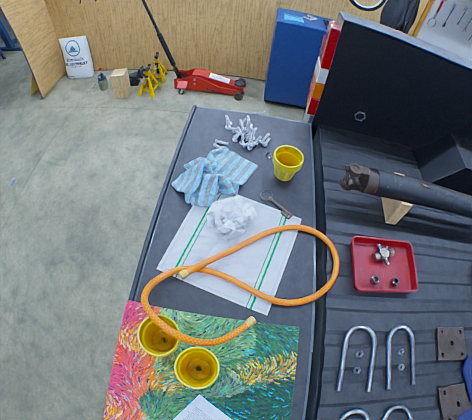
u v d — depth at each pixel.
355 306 0.800
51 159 2.137
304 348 0.721
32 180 2.007
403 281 0.841
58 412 1.173
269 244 0.882
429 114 1.031
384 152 1.165
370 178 0.850
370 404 0.635
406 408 0.604
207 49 2.650
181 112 2.525
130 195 2.005
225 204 0.929
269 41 2.495
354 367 0.694
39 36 2.187
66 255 1.712
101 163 2.144
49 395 1.214
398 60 0.865
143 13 2.284
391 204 0.933
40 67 2.368
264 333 0.738
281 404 0.633
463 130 1.036
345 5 1.994
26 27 1.993
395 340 0.743
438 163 1.083
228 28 2.418
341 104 1.110
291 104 2.694
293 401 0.639
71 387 1.268
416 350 0.716
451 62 0.787
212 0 2.156
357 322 0.766
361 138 1.206
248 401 0.635
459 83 0.853
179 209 0.922
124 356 0.665
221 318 0.751
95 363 1.378
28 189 1.957
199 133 1.114
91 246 1.768
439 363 0.693
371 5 1.923
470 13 1.731
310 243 0.895
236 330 0.708
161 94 2.664
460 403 0.610
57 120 2.410
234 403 0.629
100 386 1.308
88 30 2.416
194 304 0.766
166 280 0.795
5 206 1.850
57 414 1.166
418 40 0.829
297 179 1.029
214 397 0.634
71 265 1.680
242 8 2.210
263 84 2.879
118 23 2.372
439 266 0.882
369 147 1.169
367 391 0.642
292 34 2.003
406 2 1.736
